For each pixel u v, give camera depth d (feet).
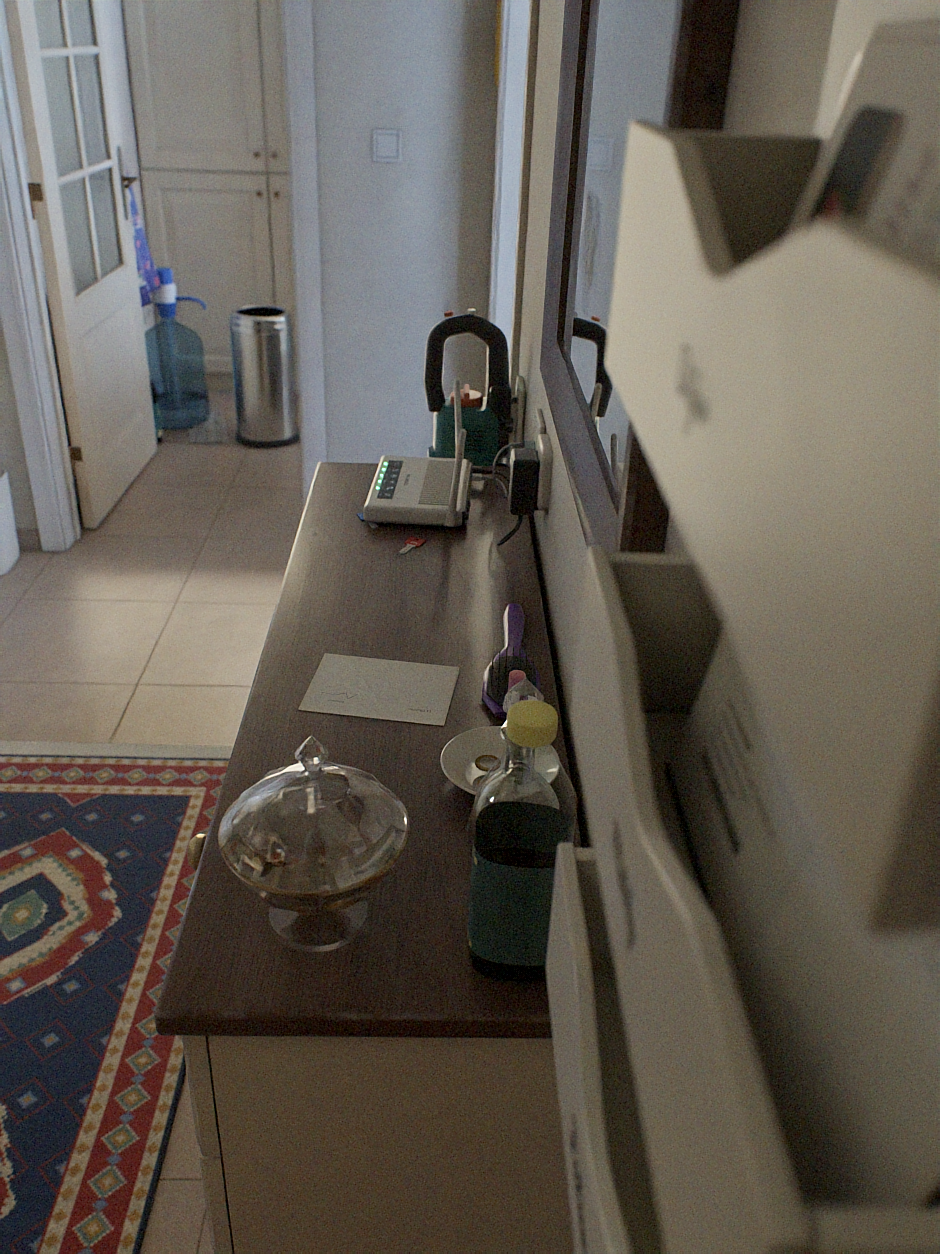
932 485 0.455
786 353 0.651
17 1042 5.956
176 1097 5.692
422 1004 2.476
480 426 5.745
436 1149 2.723
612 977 1.850
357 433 10.862
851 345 0.548
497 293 9.244
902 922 0.511
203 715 8.843
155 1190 5.257
